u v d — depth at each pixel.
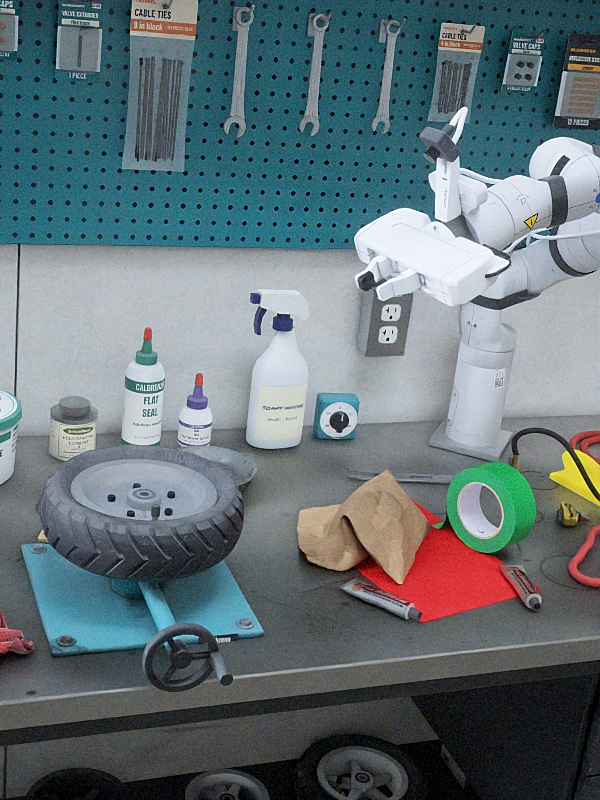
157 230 1.913
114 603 1.539
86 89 1.795
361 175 1.992
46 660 1.425
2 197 1.815
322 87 1.913
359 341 2.116
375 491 1.740
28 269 1.890
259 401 2.007
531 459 2.124
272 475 1.951
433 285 1.384
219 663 1.375
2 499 1.778
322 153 1.955
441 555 1.765
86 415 1.915
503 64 2.000
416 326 2.159
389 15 1.904
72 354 1.967
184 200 1.909
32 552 1.632
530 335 2.246
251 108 1.888
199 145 1.884
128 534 1.425
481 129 2.031
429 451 2.108
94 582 1.580
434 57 1.955
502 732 1.943
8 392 1.956
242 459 1.922
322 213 1.995
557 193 1.444
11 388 1.955
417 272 1.387
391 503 1.736
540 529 1.878
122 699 1.394
